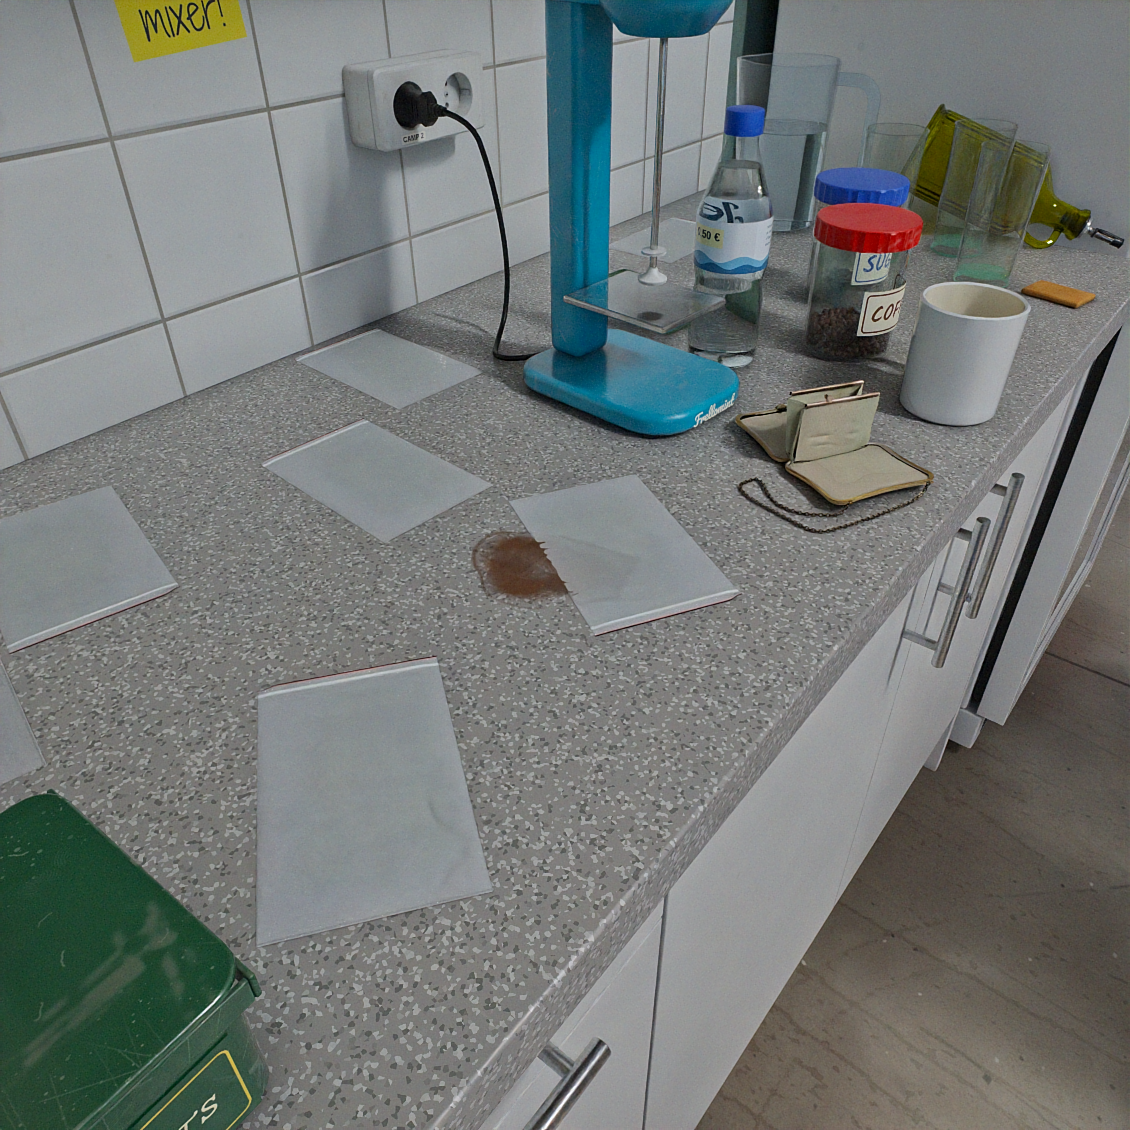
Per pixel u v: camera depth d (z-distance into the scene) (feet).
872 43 3.819
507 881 1.315
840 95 3.998
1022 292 3.178
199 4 2.228
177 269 2.439
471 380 2.667
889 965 4.311
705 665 1.676
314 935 1.250
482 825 1.394
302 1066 1.110
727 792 1.486
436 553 1.970
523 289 3.274
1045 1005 4.149
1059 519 4.278
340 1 2.518
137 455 2.330
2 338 2.163
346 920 1.267
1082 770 5.248
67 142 2.115
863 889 4.639
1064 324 2.959
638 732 1.545
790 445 2.239
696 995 2.483
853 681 2.556
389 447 2.350
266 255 2.633
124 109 2.186
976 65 3.618
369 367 2.748
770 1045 4.018
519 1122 1.695
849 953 4.362
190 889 1.310
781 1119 3.776
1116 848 4.821
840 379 2.646
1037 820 4.970
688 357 2.609
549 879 1.316
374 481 2.214
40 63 2.014
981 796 5.106
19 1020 0.899
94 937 0.970
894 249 2.498
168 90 2.249
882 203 2.835
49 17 1.995
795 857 2.862
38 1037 0.885
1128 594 6.544
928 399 2.391
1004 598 4.659
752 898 2.583
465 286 3.306
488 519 2.075
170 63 2.229
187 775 1.480
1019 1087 3.867
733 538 2.003
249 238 2.571
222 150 2.413
